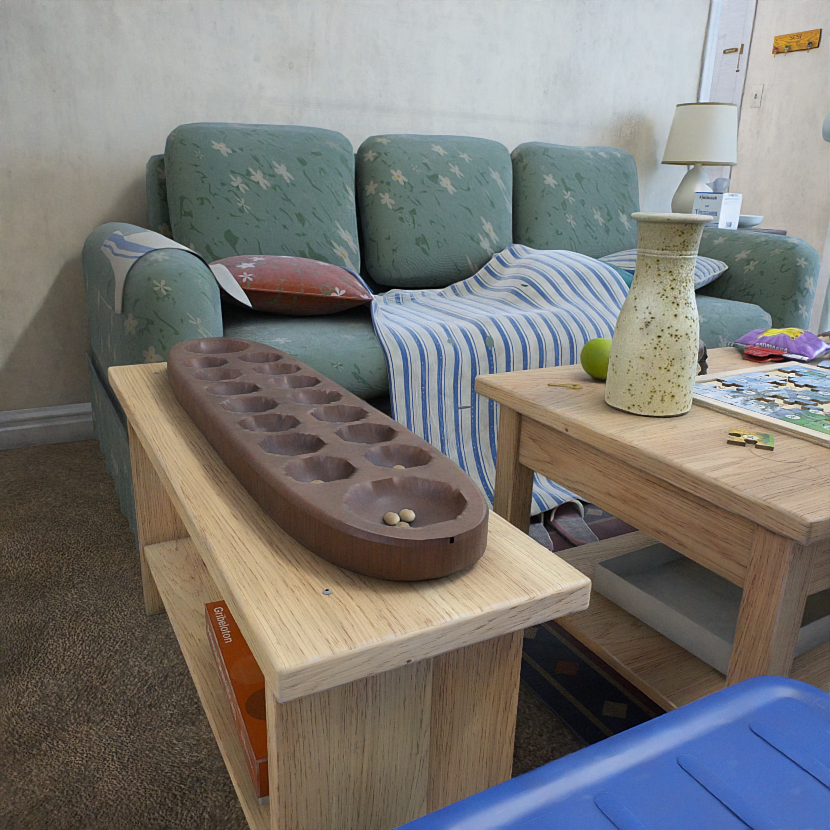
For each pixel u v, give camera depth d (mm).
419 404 1554
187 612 1057
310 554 630
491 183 2128
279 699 491
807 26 3706
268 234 1838
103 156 1946
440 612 551
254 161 1801
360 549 581
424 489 679
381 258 2028
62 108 1872
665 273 908
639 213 941
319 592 573
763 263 2116
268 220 1831
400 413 1526
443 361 1568
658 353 920
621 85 2665
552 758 993
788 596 738
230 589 580
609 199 2328
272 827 618
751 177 4084
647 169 2833
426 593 576
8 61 1792
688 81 2805
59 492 1765
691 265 912
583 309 1808
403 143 2015
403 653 529
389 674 614
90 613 1287
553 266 1928
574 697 1105
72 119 1889
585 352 1107
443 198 2050
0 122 1819
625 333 942
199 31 1970
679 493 847
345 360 1460
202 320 1314
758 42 3949
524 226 2260
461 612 552
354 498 647
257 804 738
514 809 545
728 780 579
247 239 1819
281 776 590
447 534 575
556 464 1041
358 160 2015
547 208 2241
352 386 1479
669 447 839
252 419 843
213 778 944
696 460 802
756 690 678
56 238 1949
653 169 2847
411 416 1547
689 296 920
